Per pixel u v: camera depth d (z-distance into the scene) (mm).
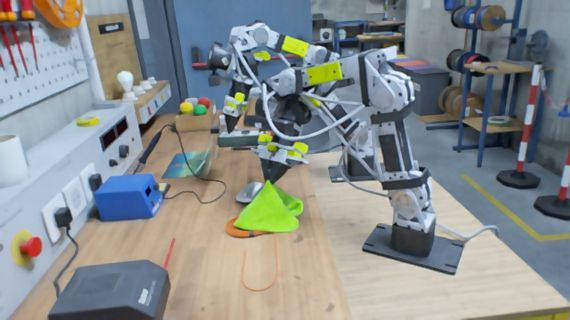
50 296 778
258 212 952
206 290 762
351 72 825
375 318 744
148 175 1094
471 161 3453
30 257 801
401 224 889
